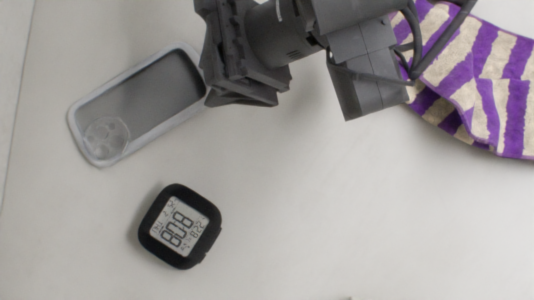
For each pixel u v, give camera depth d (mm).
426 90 694
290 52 539
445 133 701
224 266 681
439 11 689
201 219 661
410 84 481
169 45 705
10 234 687
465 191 691
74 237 686
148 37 718
